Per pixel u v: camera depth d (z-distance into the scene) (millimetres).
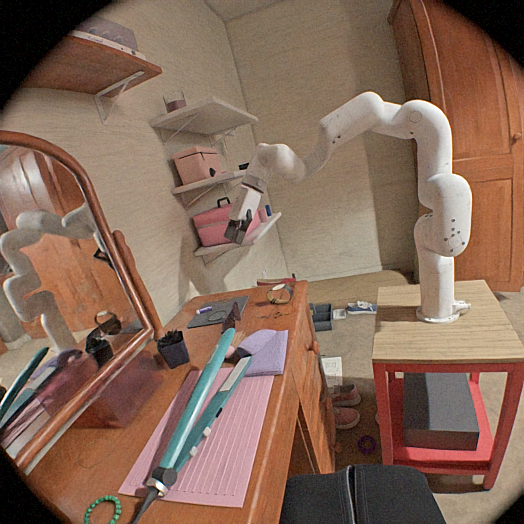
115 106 816
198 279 1169
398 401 1121
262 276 1995
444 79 1422
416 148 2014
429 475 938
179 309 1013
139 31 952
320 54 1995
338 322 2062
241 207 805
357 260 2604
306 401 721
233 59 2102
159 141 1032
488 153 1466
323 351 1793
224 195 1563
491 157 1461
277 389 505
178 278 1036
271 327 715
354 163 2278
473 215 1649
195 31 1461
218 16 1888
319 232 2565
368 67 1972
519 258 1588
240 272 1616
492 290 1760
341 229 2517
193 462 395
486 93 1333
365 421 1242
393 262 2548
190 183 1078
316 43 1966
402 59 1806
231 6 1796
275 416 450
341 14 1846
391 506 476
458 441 842
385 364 737
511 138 1360
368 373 1517
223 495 338
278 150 744
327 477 559
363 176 2306
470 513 763
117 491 369
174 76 1190
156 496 340
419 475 524
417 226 760
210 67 1617
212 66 1651
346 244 2563
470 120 1441
